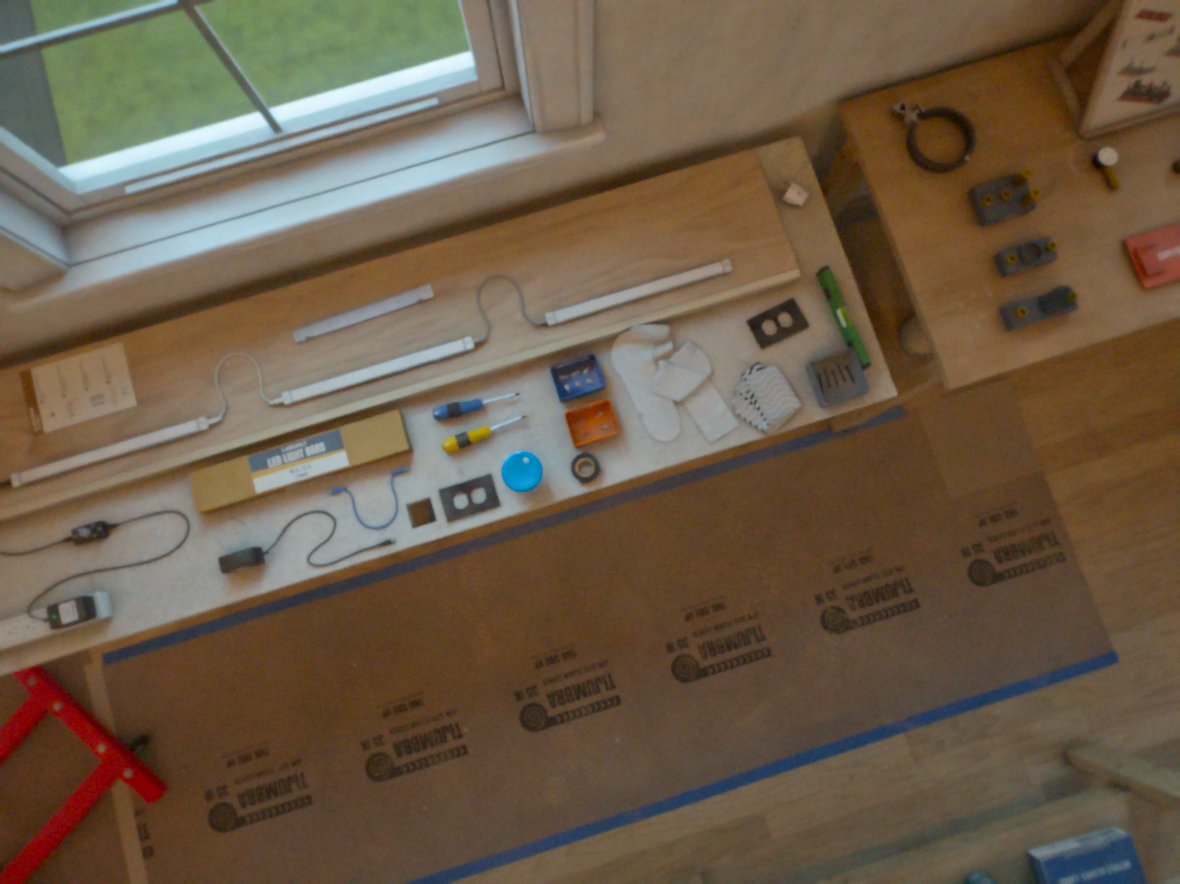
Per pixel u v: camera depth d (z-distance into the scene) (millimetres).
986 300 1643
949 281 1649
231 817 2315
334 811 2317
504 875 2291
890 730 2346
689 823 2310
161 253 1439
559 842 2303
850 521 2434
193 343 1661
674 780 2327
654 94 1480
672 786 2325
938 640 2383
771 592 2404
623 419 1674
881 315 2236
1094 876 1963
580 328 1664
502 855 2298
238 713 2357
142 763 2250
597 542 2427
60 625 1547
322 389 1633
